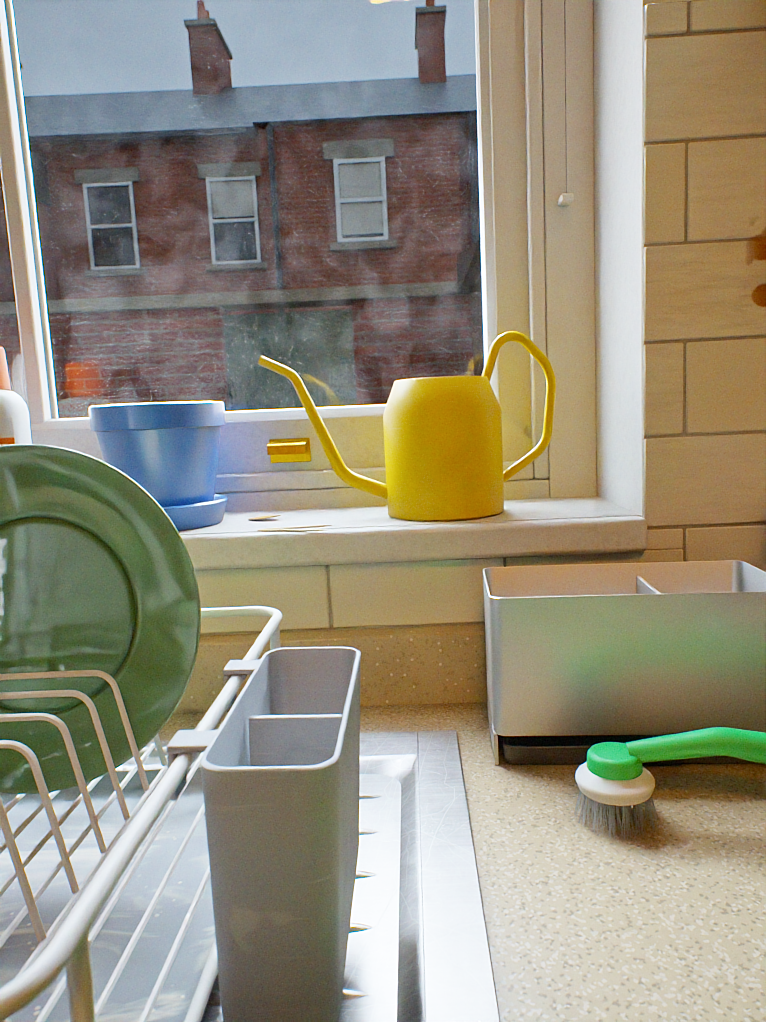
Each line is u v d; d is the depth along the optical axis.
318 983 0.259
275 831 0.250
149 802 0.234
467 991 0.314
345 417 0.796
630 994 0.313
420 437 0.644
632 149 0.624
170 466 0.656
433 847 0.417
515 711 0.504
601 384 0.751
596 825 0.437
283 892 0.254
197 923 0.365
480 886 0.386
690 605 0.486
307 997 0.259
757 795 0.463
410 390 0.652
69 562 0.439
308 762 0.314
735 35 0.583
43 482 0.434
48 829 0.458
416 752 0.534
